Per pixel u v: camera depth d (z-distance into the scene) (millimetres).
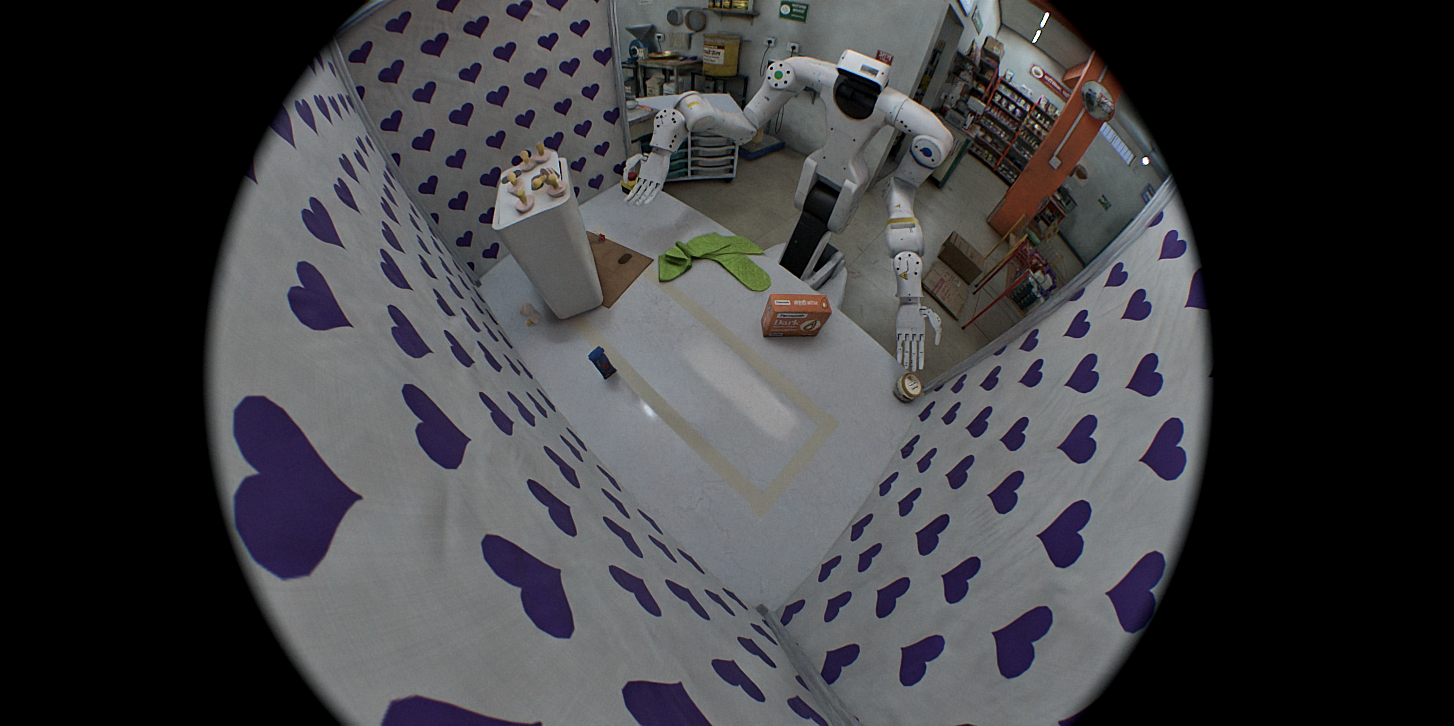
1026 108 1954
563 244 560
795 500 632
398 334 161
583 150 805
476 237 730
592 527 277
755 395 722
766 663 259
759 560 579
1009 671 79
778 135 2583
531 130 614
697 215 958
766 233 2027
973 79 2327
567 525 230
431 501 100
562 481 315
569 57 494
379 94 188
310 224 64
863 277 1923
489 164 595
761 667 238
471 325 430
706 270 861
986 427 377
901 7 761
